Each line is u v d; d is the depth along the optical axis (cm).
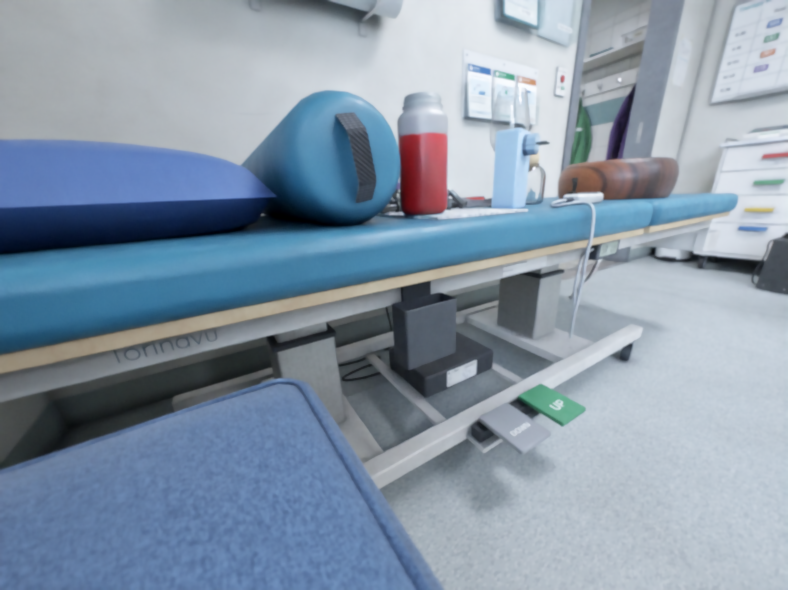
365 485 15.0
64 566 10.5
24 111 68.5
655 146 229.1
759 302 157.8
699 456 70.1
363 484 15.1
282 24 89.2
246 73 87.9
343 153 32.7
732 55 215.9
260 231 35.8
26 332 20.3
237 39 84.8
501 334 110.4
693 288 183.5
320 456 16.1
